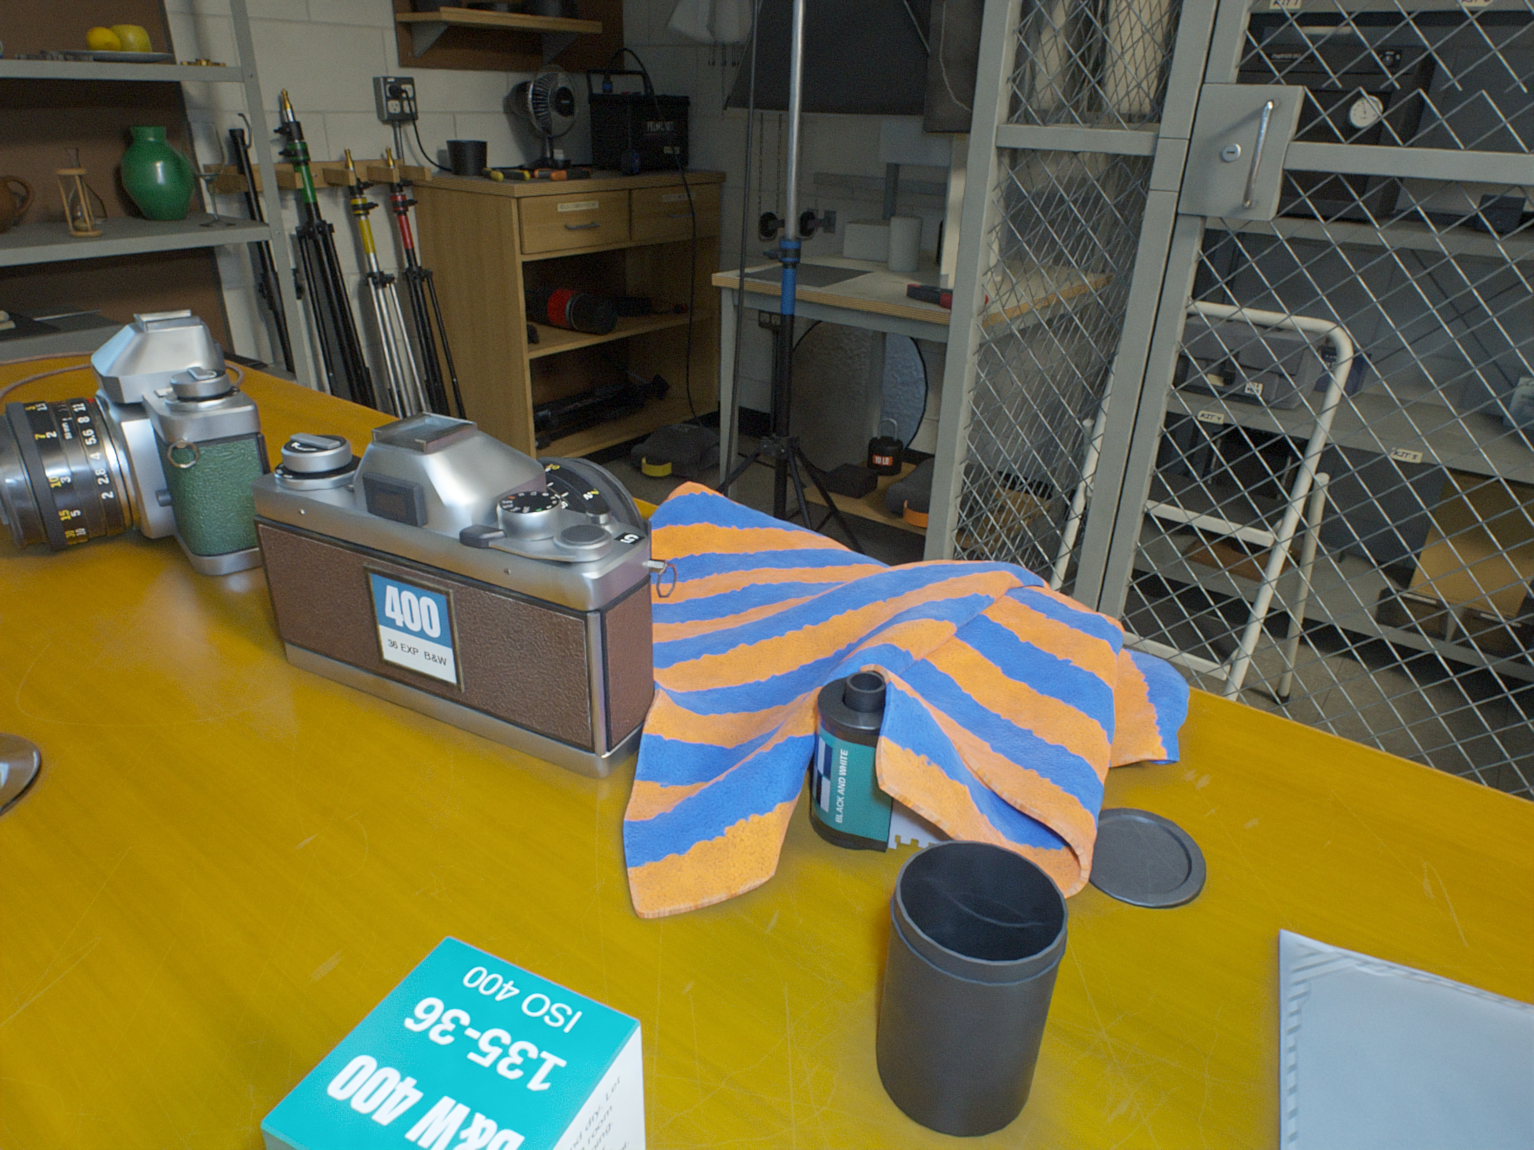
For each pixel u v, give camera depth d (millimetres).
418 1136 132
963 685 322
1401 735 1909
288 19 2390
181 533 416
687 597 398
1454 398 2176
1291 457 2073
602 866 264
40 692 330
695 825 267
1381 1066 211
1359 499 2360
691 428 3082
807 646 347
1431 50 1065
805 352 3132
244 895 250
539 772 299
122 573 410
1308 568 1711
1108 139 1283
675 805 276
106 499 407
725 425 2216
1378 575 2237
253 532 412
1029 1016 184
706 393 3469
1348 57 1780
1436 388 1166
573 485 346
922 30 1823
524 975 157
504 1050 144
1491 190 2018
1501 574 2044
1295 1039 217
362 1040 145
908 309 1825
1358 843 280
